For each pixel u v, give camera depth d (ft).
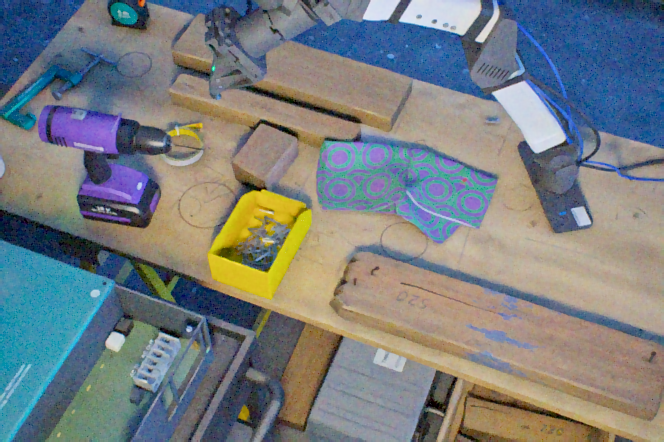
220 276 4.950
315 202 5.312
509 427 6.840
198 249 5.128
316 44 9.632
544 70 9.382
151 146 4.676
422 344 4.756
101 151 4.749
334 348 7.417
